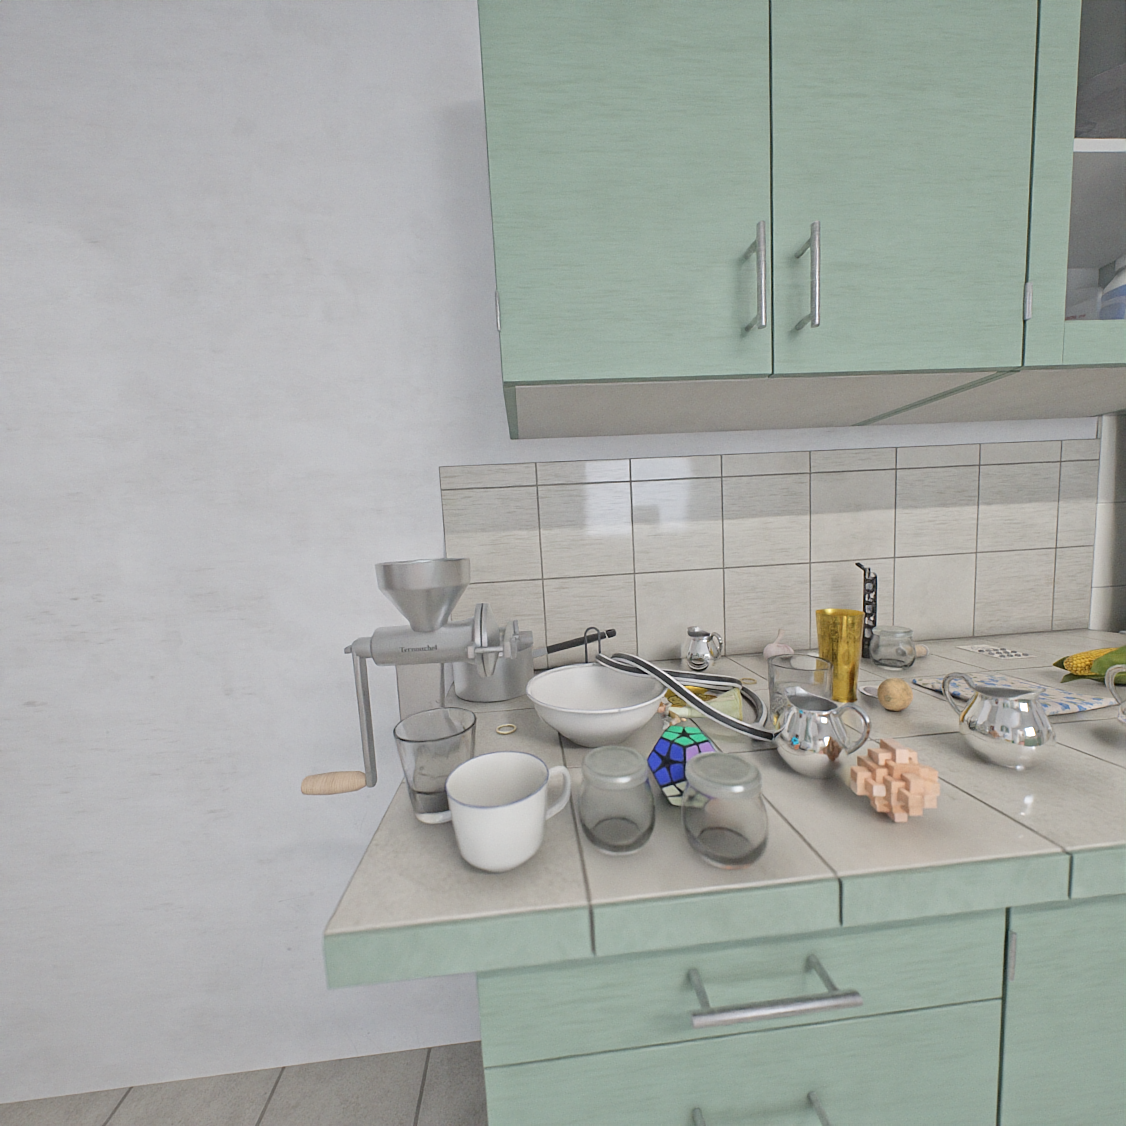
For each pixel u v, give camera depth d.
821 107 0.575
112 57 0.784
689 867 0.359
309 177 0.825
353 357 0.860
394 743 0.937
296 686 0.911
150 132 0.799
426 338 0.867
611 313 0.579
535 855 0.383
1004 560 0.993
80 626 0.869
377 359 0.864
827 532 0.955
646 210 0.571
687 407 0.736
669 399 0.688
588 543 0.919
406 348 0.866
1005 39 0.584
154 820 0.915
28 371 0.820
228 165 0.813
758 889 0.336
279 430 0.863
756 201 0.580
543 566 0.916
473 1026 1.013
